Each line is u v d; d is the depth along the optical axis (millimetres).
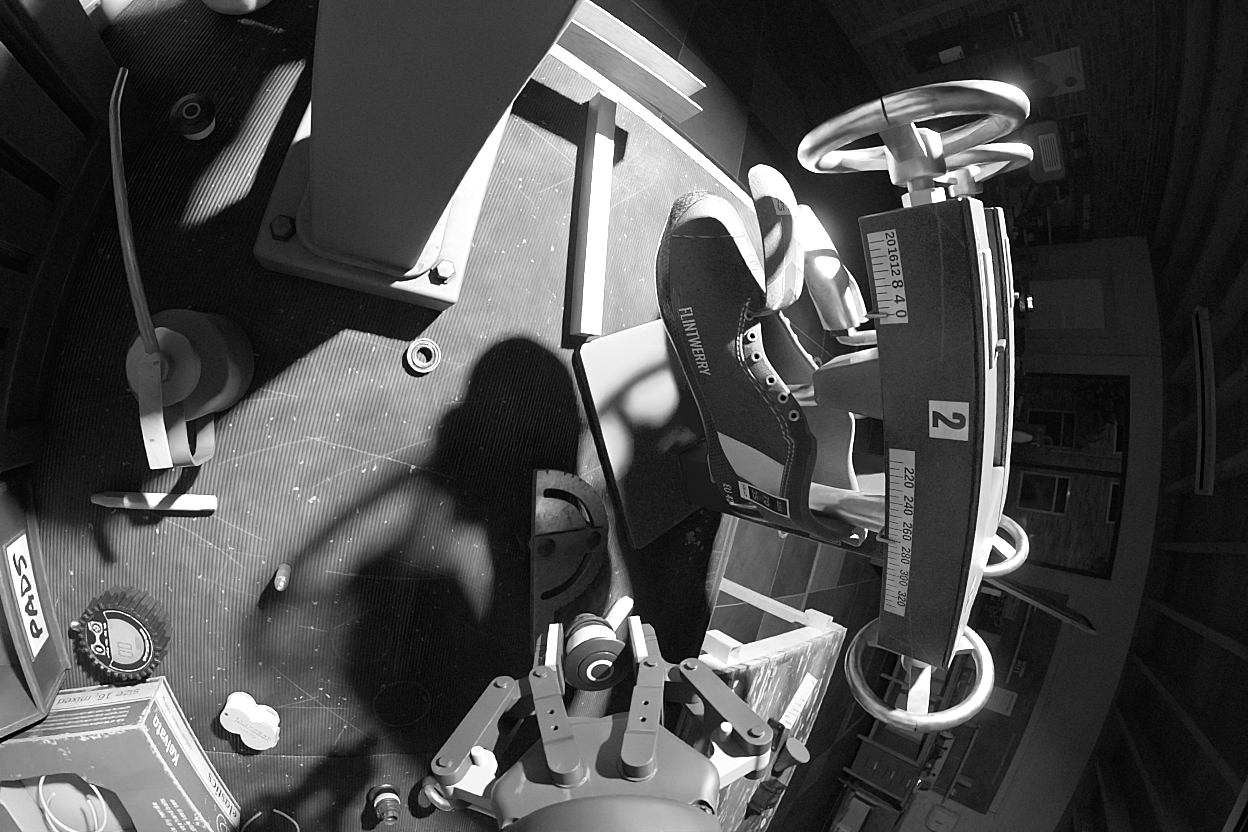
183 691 225
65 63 87
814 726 2951
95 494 189
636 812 86
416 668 363
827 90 2415
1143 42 1328
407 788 348
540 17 106
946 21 2189
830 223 2372
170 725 194
